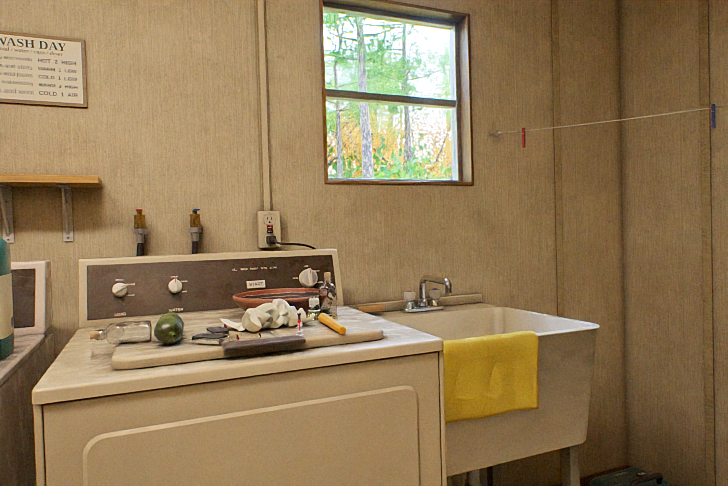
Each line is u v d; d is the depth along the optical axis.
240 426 0.840
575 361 1.399
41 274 1.201
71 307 1.430
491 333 1.825
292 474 0.875
